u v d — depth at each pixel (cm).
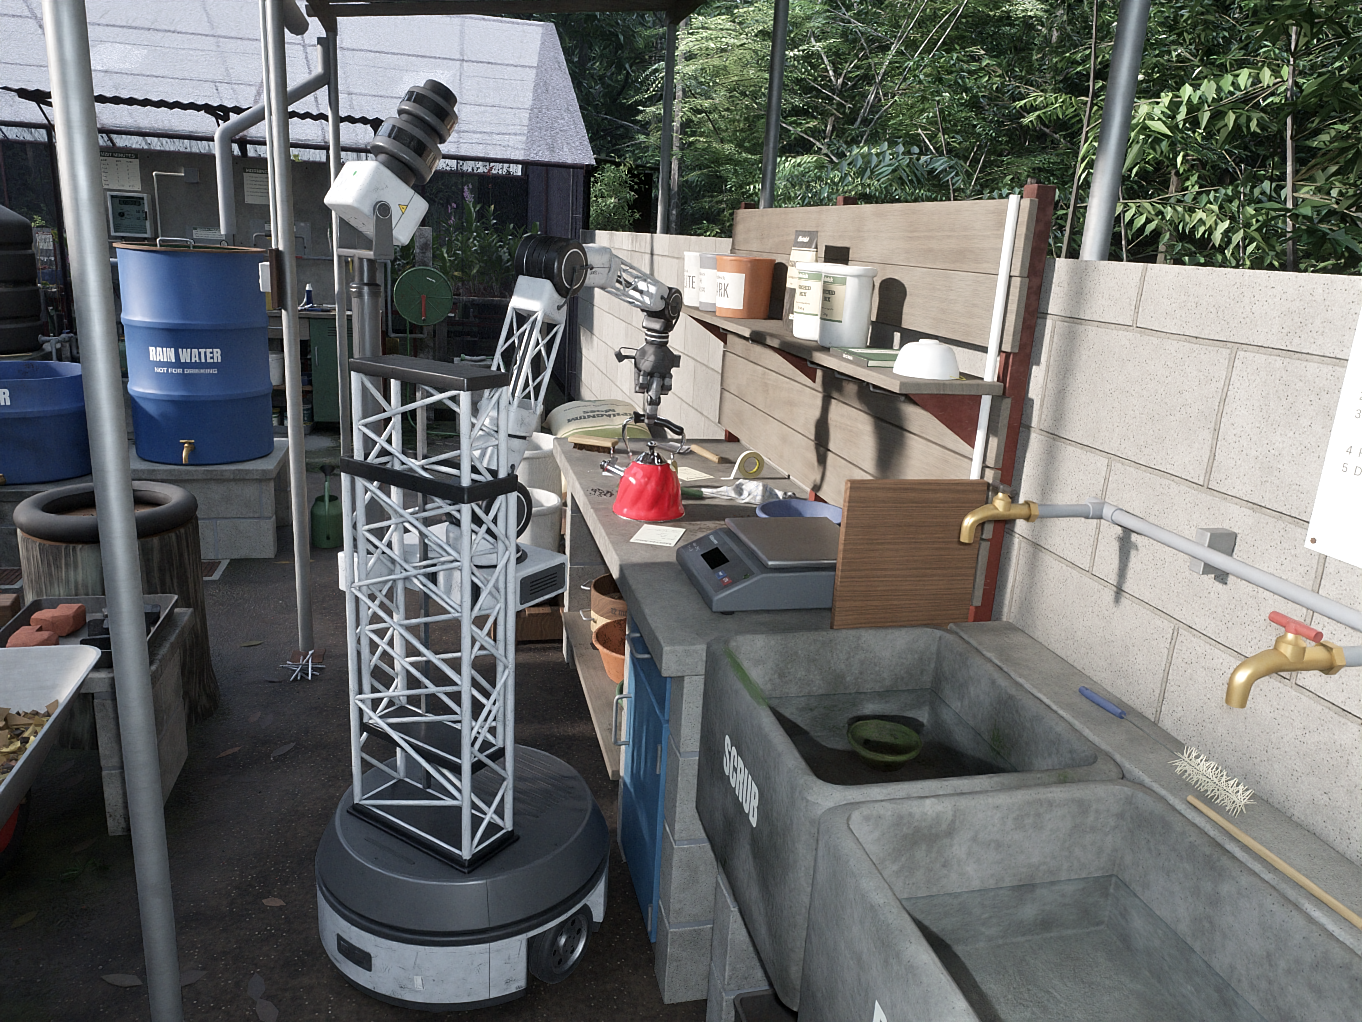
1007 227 169.1
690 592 199.7
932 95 873.9
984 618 189.0
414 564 195.6
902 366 176.6
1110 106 161.1
